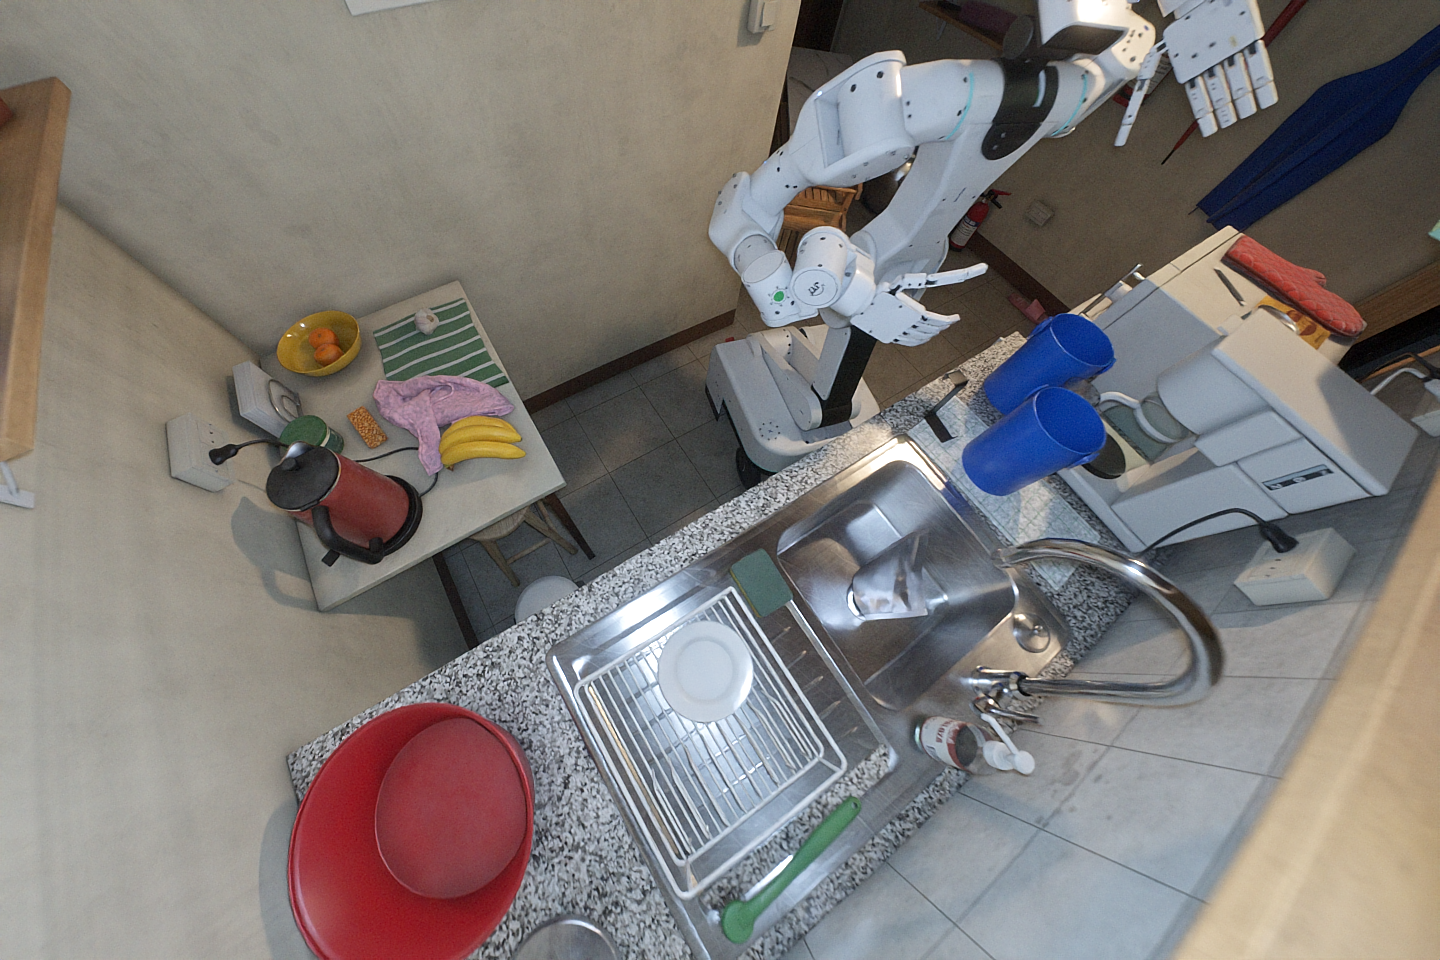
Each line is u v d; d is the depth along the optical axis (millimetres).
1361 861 141
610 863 513
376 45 672
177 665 464
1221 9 455
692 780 540
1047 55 524
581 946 467
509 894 417
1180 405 587
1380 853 143
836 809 544
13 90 483
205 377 755
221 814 426
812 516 751
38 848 290
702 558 681
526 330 1413
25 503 388
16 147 430
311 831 432
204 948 351
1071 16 446
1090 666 619
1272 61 1253
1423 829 147
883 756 581
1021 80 542
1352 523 503
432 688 582
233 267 811
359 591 775
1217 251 797
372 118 750
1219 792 341
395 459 881
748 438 1461
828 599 839
